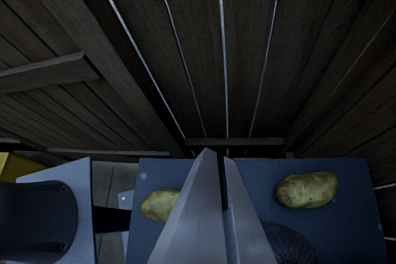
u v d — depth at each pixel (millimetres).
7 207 316
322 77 493
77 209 468
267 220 287
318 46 411
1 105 681
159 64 528
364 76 364
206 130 919
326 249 250
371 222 250
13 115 769
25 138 1092
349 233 251
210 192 75
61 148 1226
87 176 509
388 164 302
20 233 328
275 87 578
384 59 302
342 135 464
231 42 438
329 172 271
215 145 972
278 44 425
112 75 456
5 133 966
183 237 54
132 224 324
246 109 716
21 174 1122
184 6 360
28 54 414
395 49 274
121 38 401
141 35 434
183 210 62
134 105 588
